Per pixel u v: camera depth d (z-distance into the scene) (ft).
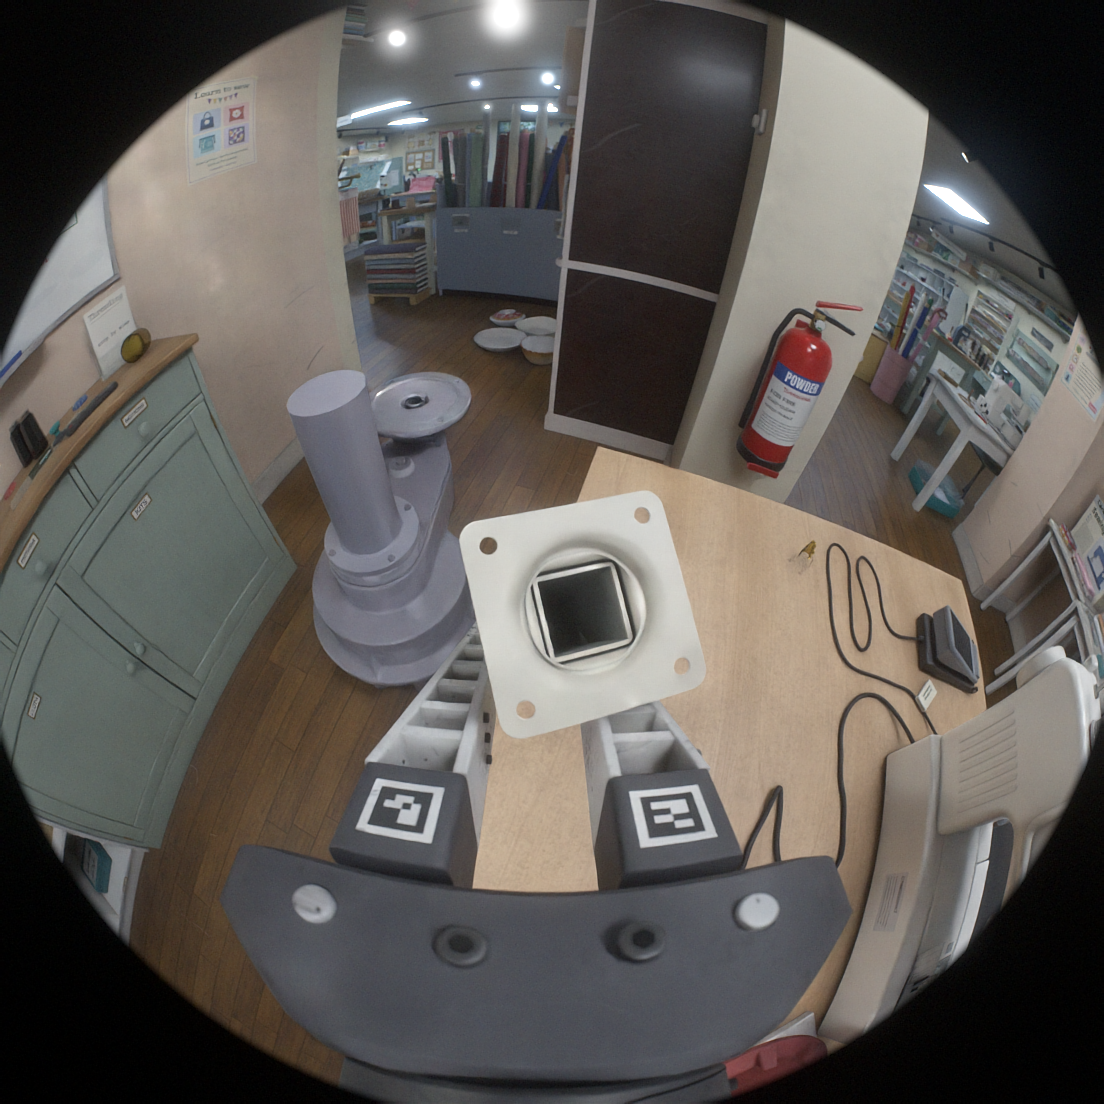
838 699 1.268
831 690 1.292
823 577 1.627
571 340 4.814
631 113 2.356
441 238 8.260
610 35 1.509
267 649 3.614
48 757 0.867
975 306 8.559
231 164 1.857
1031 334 5.310
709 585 1.563
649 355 4.653
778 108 1.258
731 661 1.367
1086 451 1.664
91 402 1.390
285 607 3.939
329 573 3.000
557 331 4.762
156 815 2.009
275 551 3.814
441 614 2.881
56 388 1.289
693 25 1.125
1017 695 0.544
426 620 2.842
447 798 0.202
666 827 0.181
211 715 3.045
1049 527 2.901
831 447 6.673
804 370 2.475
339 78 4.658
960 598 1.603
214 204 2.052
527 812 1.034
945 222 6.737
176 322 2.479
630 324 4.416
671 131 2.418
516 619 0.271
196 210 1.888
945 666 1.260
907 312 7.077
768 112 1.493
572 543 0.288
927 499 5.605
